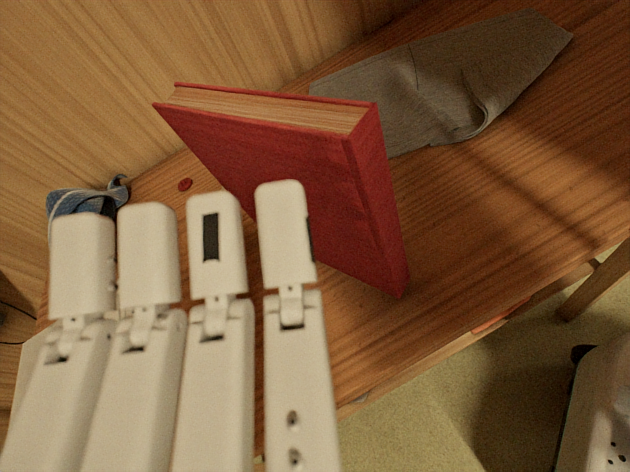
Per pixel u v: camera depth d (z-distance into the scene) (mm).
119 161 583
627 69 351
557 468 620
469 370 966
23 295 703
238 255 81
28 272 668
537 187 311
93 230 84
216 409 64
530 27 442
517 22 458
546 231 285
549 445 815
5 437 929
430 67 471
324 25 564
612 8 412
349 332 297
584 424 573
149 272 79
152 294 78
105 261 85
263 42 542
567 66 384
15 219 579
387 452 925
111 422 65
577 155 315
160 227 82
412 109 414
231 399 65
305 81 587
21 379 409
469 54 456
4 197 546
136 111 536
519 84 372
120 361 72
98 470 61
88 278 80
